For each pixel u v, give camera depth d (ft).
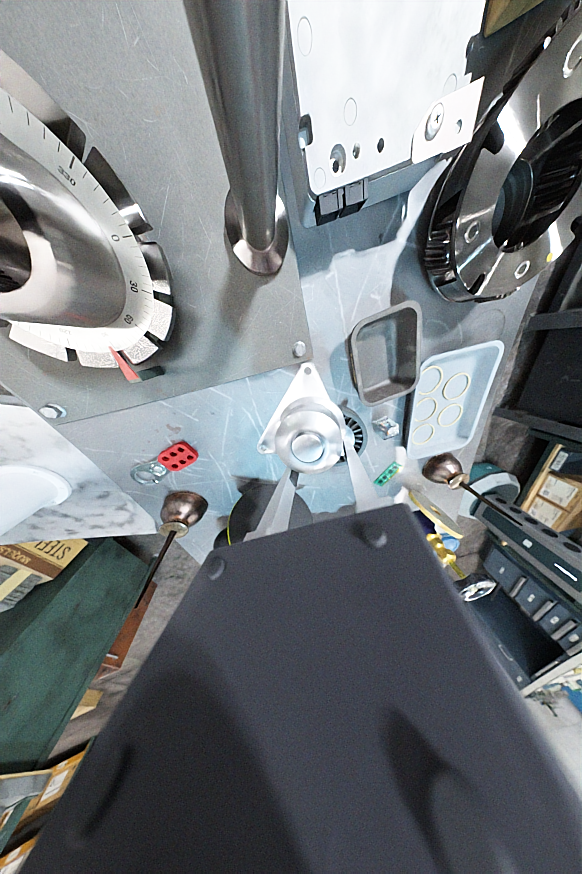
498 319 0.969
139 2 0.479
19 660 3.139
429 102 0.519
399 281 0.816
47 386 0.748
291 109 0.519
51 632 3.446
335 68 0.474
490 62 0.626
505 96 0.581
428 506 1.343
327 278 0.767
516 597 7.966
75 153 0.462
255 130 0.281
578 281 3.555
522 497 6.374
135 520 1.896
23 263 0.507
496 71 0.635
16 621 3.380
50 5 0.472
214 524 1.318
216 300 0.700
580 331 3.582
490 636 10.193
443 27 0.484
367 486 0.304
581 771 8.514
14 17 0.474
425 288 0.846
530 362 4.574
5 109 0.427
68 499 1.668
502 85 0.648
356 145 0.525
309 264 0.738
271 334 0.779
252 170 0.336
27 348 0.691
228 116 0.272
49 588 3.731
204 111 0.535
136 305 0.567
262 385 0.920
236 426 0.998
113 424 0.895
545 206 0.715
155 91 0.517
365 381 0.990
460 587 1.029
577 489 5.235
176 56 0.504
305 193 0.566
